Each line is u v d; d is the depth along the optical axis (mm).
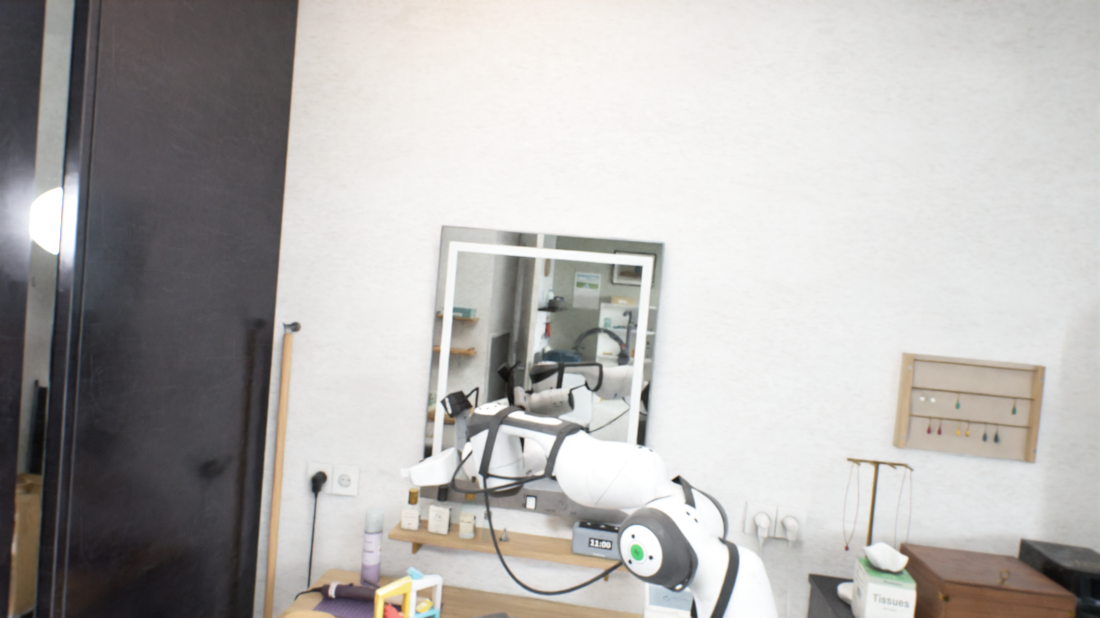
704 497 907
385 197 1575
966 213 1409
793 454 1465
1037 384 1370
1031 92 1387
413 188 1565
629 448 916
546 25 1517
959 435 1407
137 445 1172
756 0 1456
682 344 1492
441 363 1525
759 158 1462
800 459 1463
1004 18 1391
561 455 965
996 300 1405
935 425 1413
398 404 1581
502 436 1081
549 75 1518
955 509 1424
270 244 1550
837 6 1434
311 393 1609
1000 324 1404
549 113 1520
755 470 1476
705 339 1485
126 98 1075
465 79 1544
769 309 1465
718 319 1480
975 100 1402
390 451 1586
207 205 1306
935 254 1418
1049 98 1383
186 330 1277
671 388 1497
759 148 1461
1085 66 1373
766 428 1471
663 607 1334
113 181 1064
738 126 1466
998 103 1396
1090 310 1381
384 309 1581
